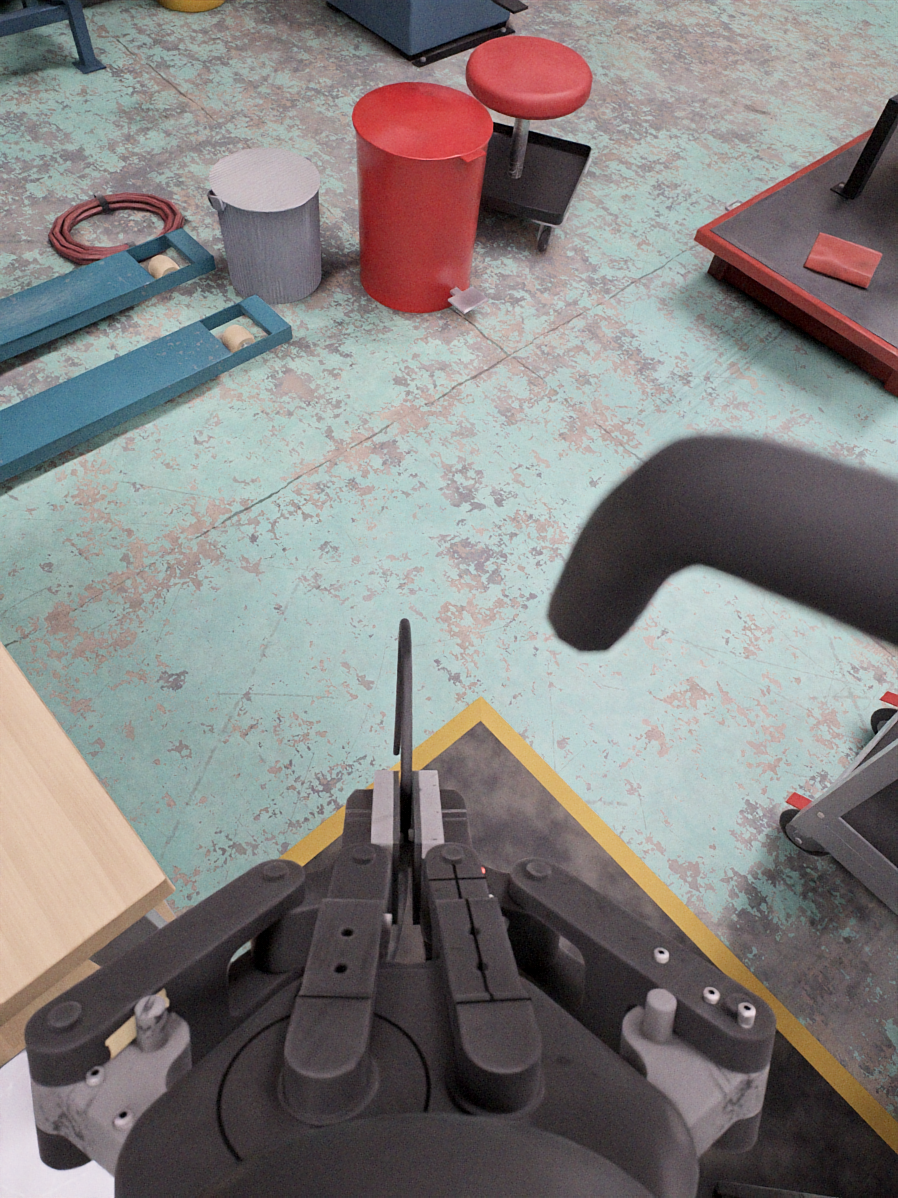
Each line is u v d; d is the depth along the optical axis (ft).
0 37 9.313
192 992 0.495
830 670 5.704
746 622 5.866
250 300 6.908
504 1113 0.401
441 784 5.027
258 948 0.568
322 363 6.953
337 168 8.483
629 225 8.329
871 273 7.019
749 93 9.919
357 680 5.396
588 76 7.218
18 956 1.725
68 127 8.499
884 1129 4.245
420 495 6.268
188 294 7.288
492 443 6.609
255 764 5.042
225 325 7.112
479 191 6.787
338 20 10.136
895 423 7.068
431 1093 0.414
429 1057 0.435
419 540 6.041
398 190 6.447
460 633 5.644
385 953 0.594
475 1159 0.290
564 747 5.251
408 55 9.697
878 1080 4.381
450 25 9.750
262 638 5.511
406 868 0.738
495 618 5.729
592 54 10.156
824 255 7.081
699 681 5.581
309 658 5.457
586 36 10.390
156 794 4.900
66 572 5.673
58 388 6.215
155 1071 0.446
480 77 7.084
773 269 6.998
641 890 4.777
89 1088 0.436
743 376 7.250
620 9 10.848
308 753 5.104
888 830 4.426
